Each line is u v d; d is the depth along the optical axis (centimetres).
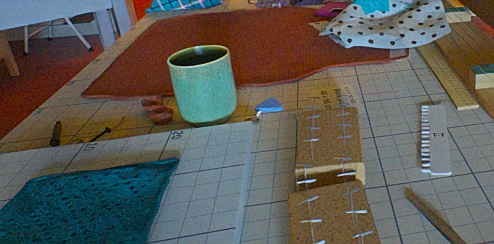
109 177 47.3
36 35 350.0
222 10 116.6
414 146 55.6
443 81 71.7
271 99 67.4
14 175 49.1
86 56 311.5
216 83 58.6
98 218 41.7
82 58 308.1
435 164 51.5
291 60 81.6
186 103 58.4
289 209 41.5
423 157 53.4
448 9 98.1
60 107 68.1
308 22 102.6
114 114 65.6
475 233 41.9
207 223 41.3
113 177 47.3
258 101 68.1
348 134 53.1
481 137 57.1
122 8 211.7
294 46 88.4
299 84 73.3
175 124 62.4
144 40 94.6
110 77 77.0
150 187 45.9
